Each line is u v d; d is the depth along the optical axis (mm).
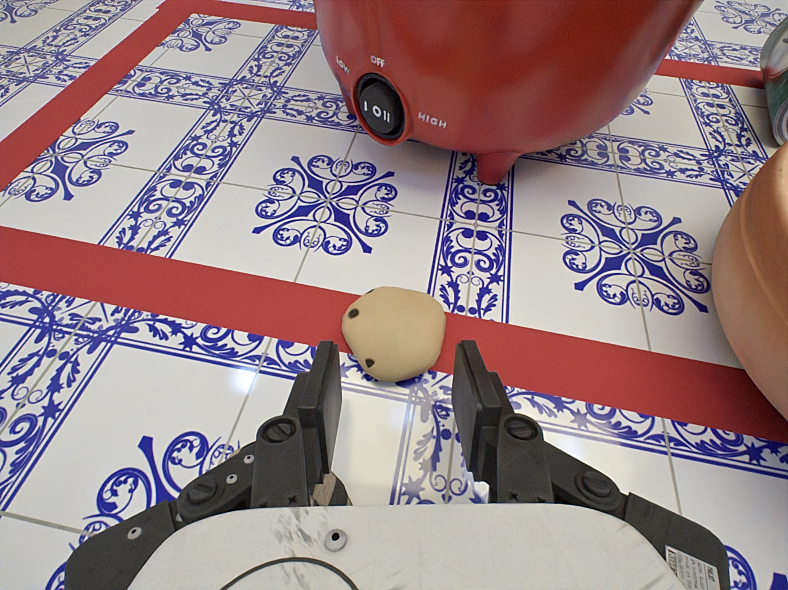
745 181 265
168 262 208
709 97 323
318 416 110
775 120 273
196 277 203
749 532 150
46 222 220
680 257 225
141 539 83
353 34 190
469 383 120
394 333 172
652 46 179
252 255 213
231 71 314
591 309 203
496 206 242
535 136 205
